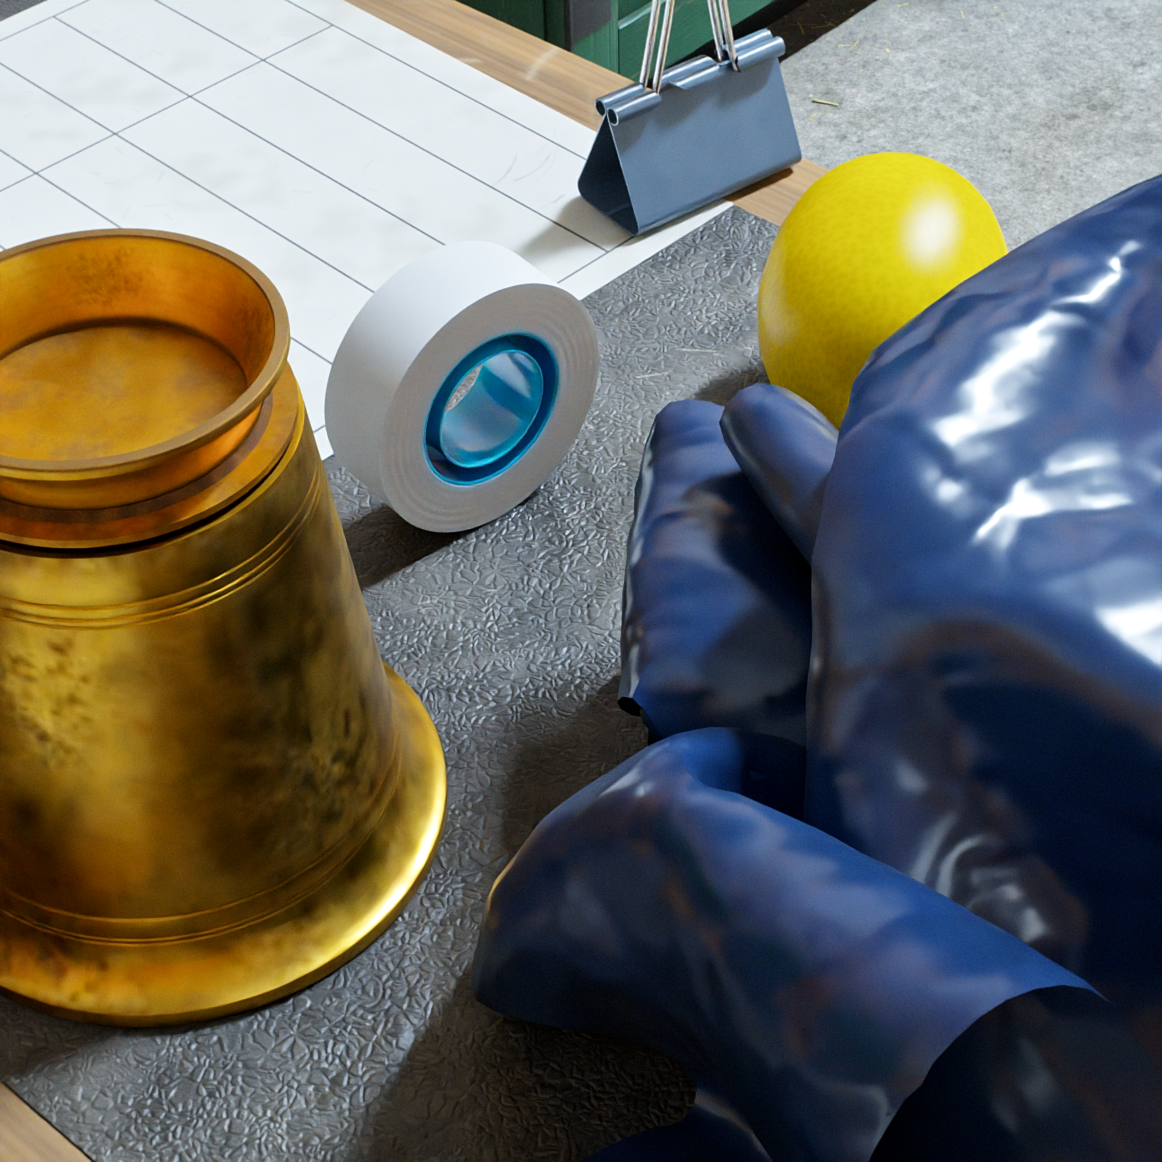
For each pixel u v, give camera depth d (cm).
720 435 45.4
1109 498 37.2
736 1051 34.3
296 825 41.4
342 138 62.2
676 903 34.7
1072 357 38.6
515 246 58.6
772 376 51.2
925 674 35.9
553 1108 40.5
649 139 58.1
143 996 41.6
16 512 37.4
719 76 58.9
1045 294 39.1
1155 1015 37.3
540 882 37.6
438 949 43.0
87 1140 40.2
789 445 42.4
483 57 65.2
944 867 36.3
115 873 40.6
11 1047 41.6
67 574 37.2
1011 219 191.2
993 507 36.2
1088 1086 32.6
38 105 63.6
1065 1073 32.8
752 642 41.7
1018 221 191.0
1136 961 37.1
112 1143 40.1
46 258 40.3
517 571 50.2
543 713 47.2
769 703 41.5
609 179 60.4
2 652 38.5
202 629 38.4
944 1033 30.7
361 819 42.8
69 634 37.9
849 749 36.0
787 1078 32.6
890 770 36.1
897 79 206.7
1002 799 36.5
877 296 49.1
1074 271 39.4
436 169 61.1
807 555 41.8
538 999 39.6
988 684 35.7
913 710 36.0
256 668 39.4
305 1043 41.5
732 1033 34.0
